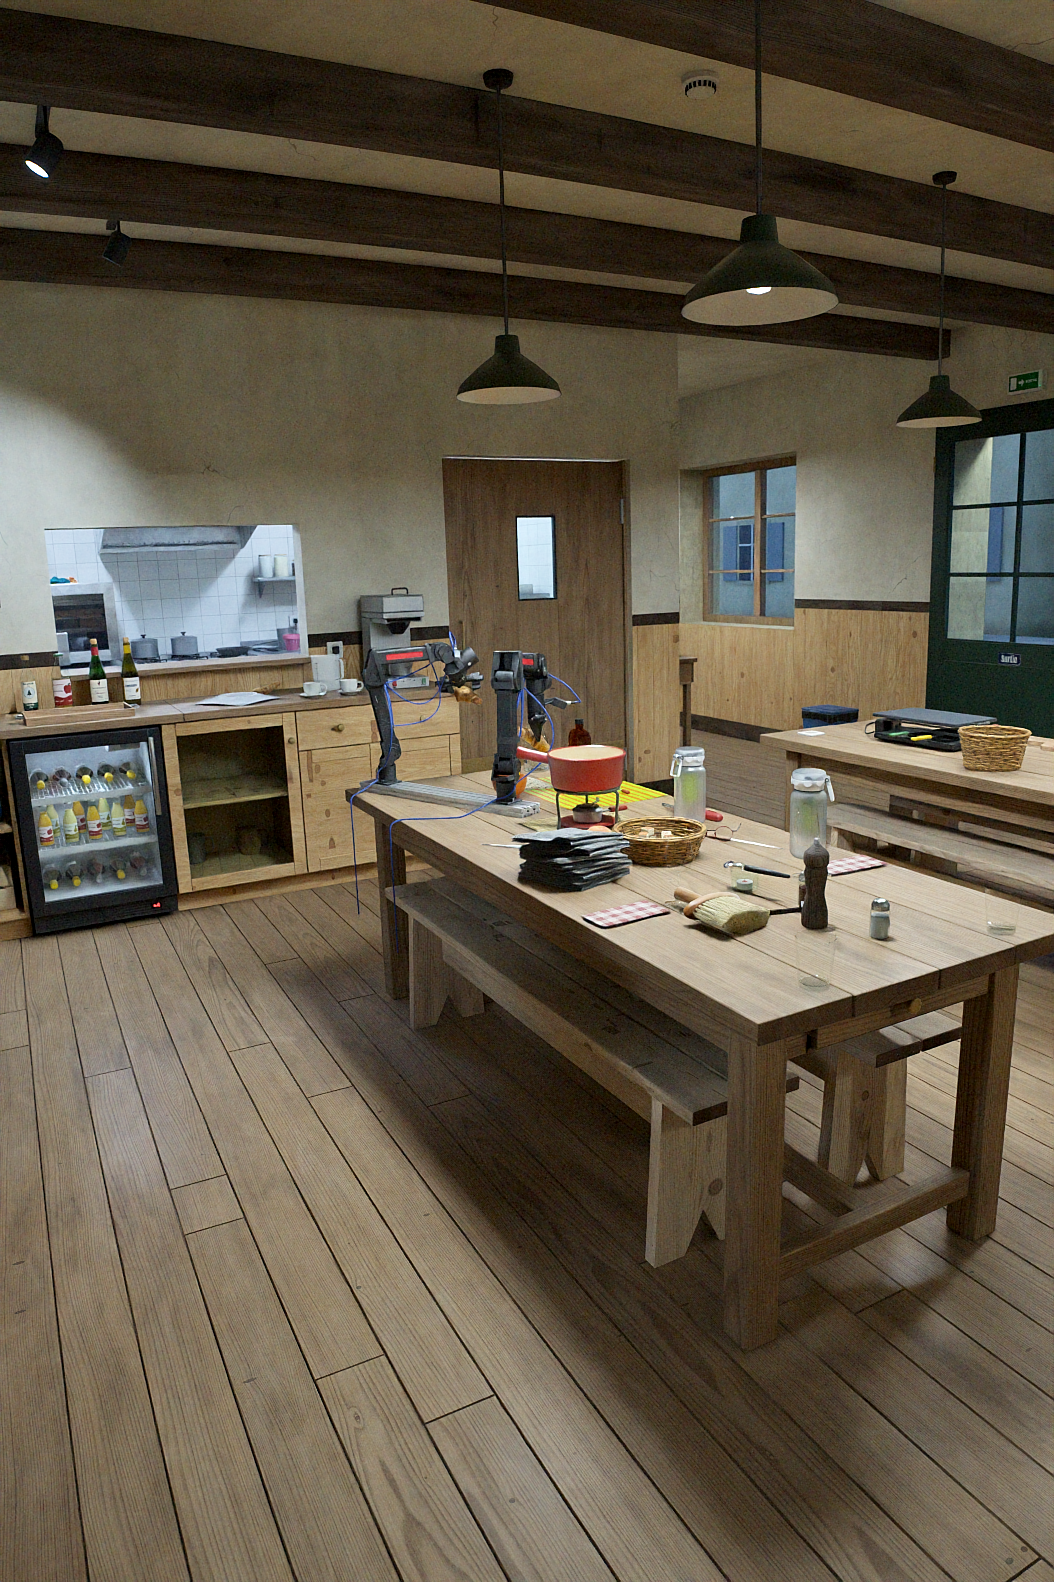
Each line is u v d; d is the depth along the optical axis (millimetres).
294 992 3703
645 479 6017
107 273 4074
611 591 6103
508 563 5759
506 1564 1510
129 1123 2827
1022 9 2512
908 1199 2103
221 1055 3226
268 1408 1824
